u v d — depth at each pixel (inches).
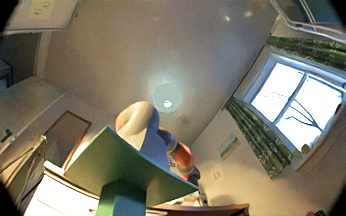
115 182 10.99
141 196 11.69
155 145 14.85
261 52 65.61
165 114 84.40
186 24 59.99
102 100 75.59
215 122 85.22
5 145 17.98
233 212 36.21
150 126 20.12
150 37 61.82
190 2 54.01
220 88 79.16
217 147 72.72
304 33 36.80
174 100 60.29
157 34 61.43
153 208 24.00
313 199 17.25
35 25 22.80
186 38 63.70
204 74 74.13
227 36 64.01
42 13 22.81
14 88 33.97
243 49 67.94
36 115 36.21
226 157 62.45
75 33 53.50
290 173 29.29
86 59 62.23
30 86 43.79
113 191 10.03
